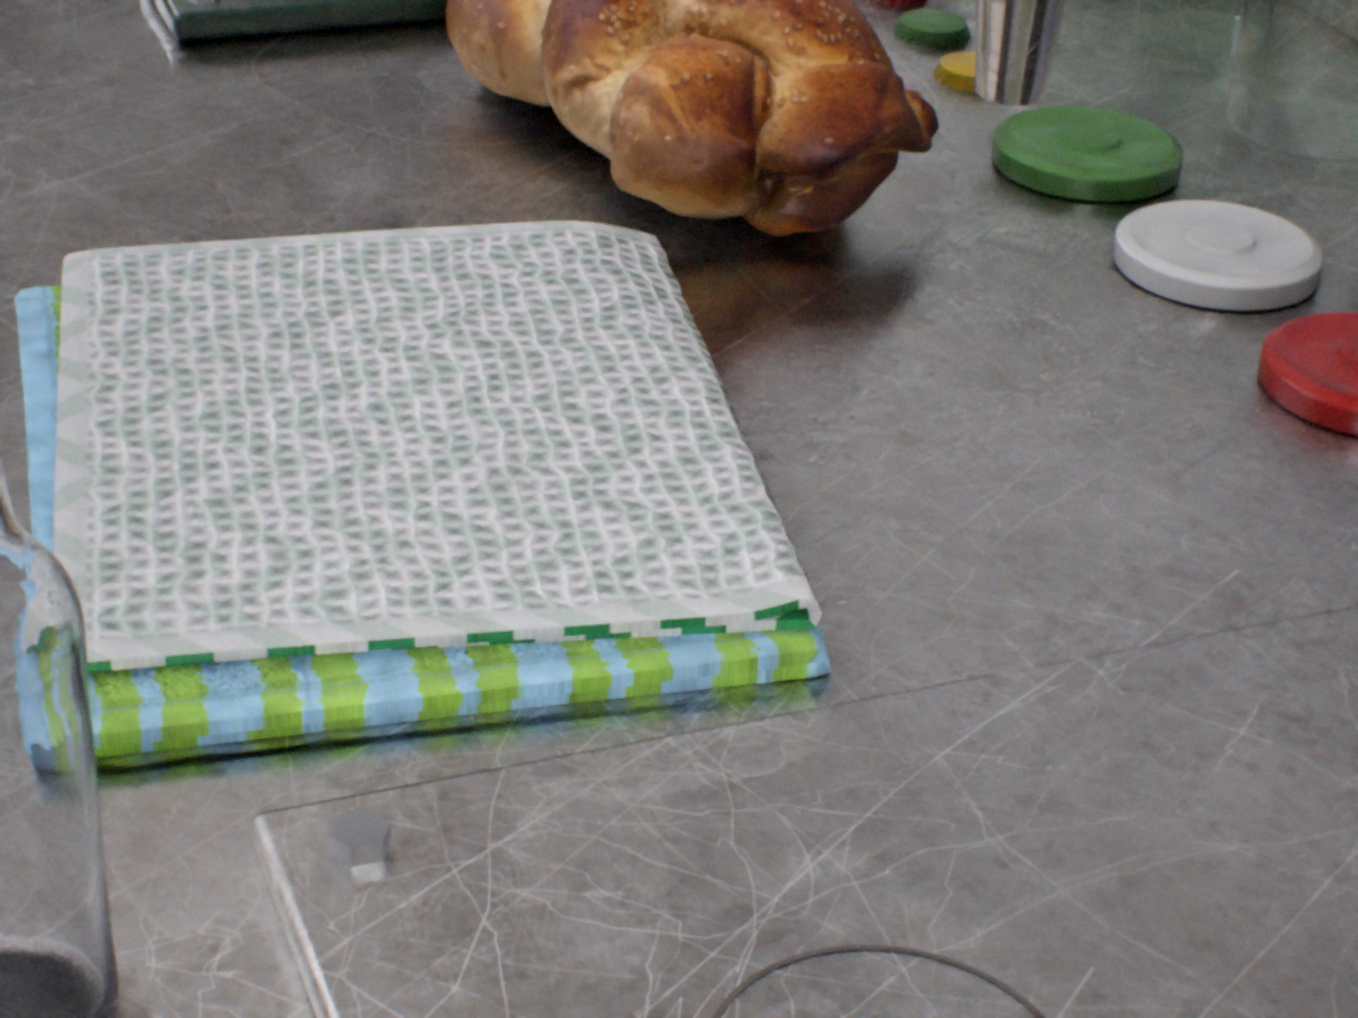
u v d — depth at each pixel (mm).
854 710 581
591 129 841
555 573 619
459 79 945
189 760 569
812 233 837
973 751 569
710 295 792
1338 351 754
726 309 784
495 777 553
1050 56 367
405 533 632
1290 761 571
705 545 634
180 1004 499
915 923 516
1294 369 742
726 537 637
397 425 681
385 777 567
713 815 544
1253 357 772
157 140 881
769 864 530
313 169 865
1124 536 675
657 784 553
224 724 570
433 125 904
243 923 521
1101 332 782
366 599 605
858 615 635
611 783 553
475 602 606
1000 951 510
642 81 802
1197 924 520
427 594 608
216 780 563
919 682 610
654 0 854
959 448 713
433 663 593
